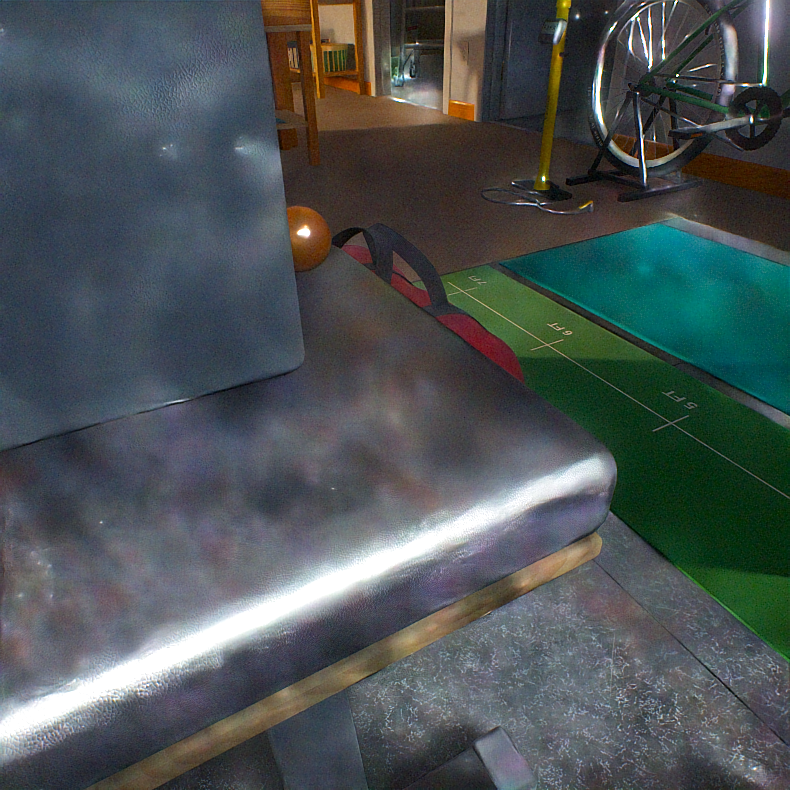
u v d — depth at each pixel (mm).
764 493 820
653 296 1356
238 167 226
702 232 1722
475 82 3275
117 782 188
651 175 2073
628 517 788
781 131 1969
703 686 599
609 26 2044
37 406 236
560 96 3484
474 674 615
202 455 241
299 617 187
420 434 249
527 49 3222
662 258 1548
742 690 595
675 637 646
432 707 587
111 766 175
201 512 214
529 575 252
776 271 1461
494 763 497
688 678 606
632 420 966
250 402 272
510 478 226
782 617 658
